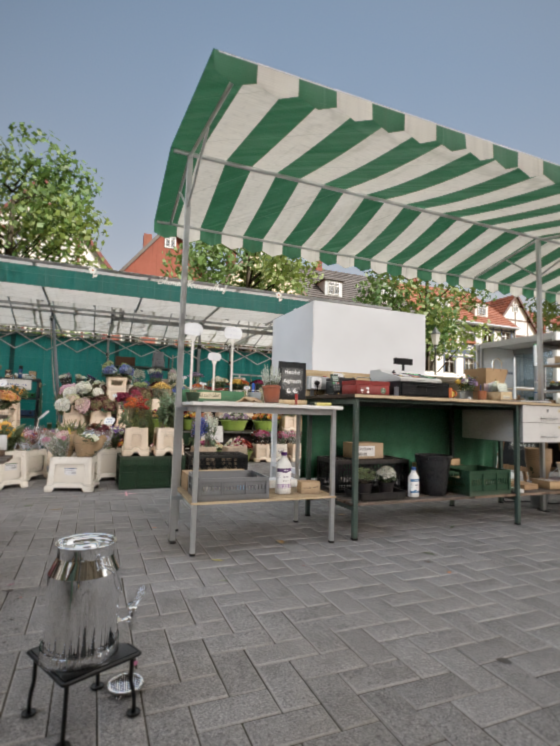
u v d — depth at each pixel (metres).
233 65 1.729
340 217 3.492
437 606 1.825
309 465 3.357
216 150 2.742
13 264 5.207
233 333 3.036
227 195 3.205
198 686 1.256
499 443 4.104
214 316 8.074
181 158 2.852
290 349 4.505
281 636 1.549
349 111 1.914
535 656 1.465
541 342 3.857
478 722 1.143
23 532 2.709
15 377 9.144
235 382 8.159
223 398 2.895
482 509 3.759
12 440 4.077
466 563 2.371
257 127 2.360
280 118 2.230
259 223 3.528
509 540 2.833
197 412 2.412
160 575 2.079
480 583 2.091
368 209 3.431
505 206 3.178
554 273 4.619
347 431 3.580
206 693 1.225
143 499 3.766
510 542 2.789
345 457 3.392
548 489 3.508
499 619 1.726
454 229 3.763
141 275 5.750
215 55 1.703
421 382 2.985
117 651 1.140
